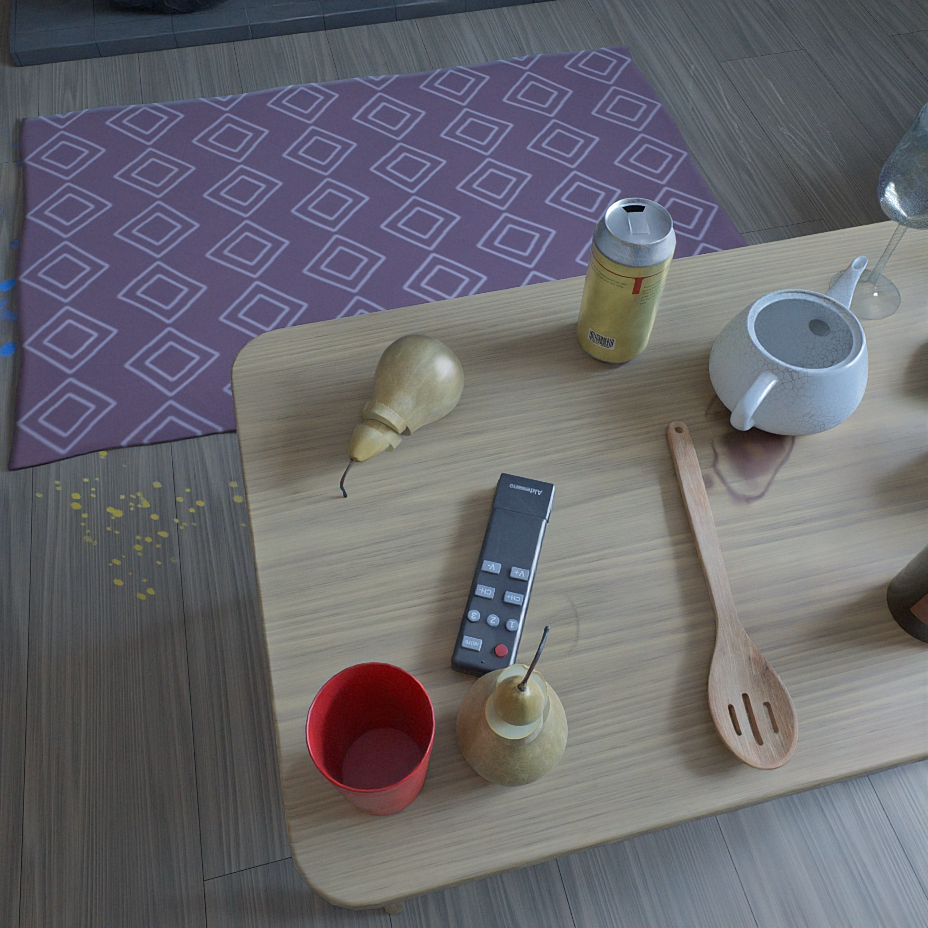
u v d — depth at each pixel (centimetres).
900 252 87.8
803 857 98.1
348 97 169.8
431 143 163.4
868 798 101.6
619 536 70.0
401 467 73.3
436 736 61.3
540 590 67.4
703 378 78.9
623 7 189.5
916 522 71.1
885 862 98.0
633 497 72.0
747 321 71.8
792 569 68.7
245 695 107.1
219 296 141.9
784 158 163.1
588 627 65.8
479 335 81.3
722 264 86.7
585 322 76.6
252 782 101.6
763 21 187.2
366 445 69.0
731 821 100.0
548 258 147.6
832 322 76.1
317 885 56.1
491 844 57.5
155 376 132.7
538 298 83.9
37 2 180.9
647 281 69.9
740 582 68.0
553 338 81.2
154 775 101.9
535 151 162.6
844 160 163.0
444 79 173.3
